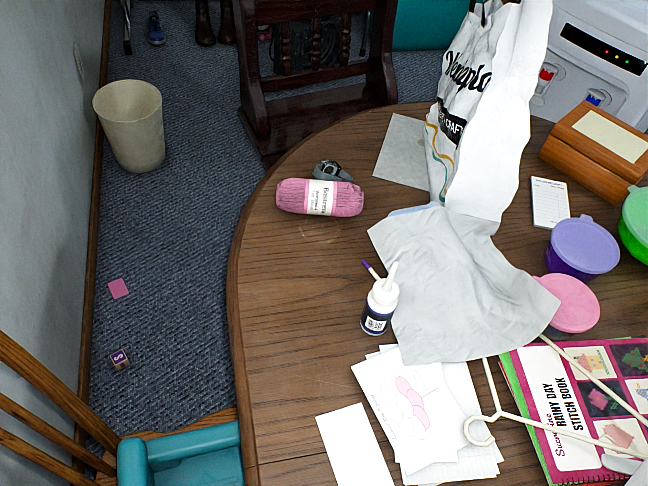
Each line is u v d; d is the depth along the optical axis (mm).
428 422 797
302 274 949
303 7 1464
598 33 1254
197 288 1781
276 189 1004
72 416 872
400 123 1225
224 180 2087
